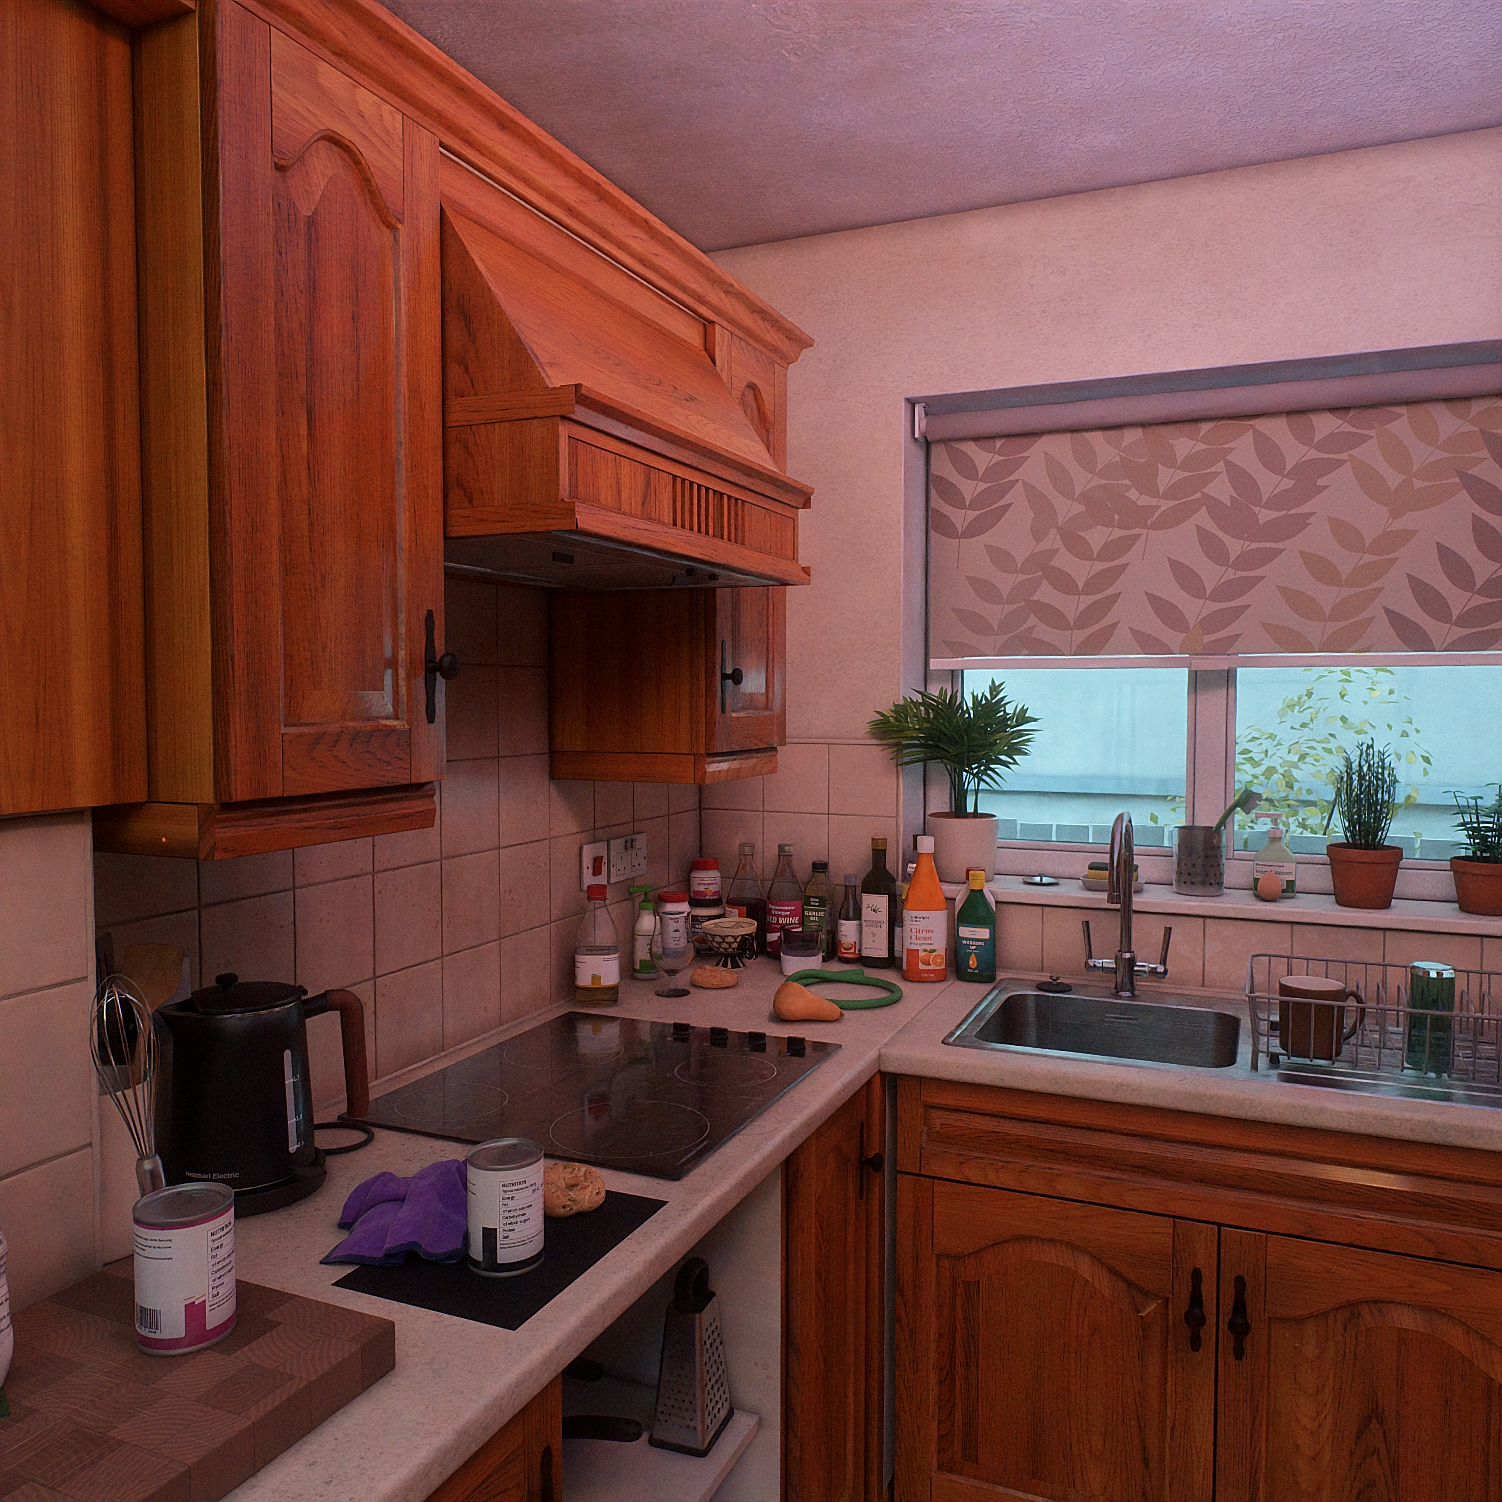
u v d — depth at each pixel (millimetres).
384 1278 1161
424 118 1306
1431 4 1697
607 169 2234
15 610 994
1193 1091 1735
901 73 1887
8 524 987
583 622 2103
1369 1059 1879
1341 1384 1694
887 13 1721
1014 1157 1871
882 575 2527
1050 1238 1847
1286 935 2241
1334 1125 1663
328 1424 929
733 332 2055
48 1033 1052
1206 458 2359
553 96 1961
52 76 1014
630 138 2109
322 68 1162
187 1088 1306
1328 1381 1700
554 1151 1469
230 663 1075
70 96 1029
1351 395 2214
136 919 1370
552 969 2166
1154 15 1725
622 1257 1206
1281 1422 1731
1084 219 2336
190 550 1083
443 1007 1882
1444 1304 1637
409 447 1289
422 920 1830
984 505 2535
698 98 1967
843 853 2581
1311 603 2299
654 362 1689
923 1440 1941
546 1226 1275
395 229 1270
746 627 2125
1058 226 2355
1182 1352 1776
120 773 1087
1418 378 2168
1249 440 2327
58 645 1029
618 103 1984
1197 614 2381
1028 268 2382
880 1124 1936
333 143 1188
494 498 1323
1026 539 2505
